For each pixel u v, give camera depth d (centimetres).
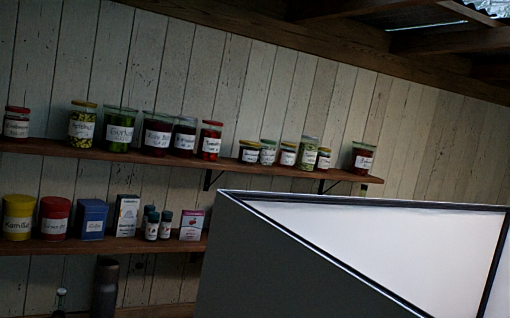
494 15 186.4
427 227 168.6
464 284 190.3
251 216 104.6
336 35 214.4
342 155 228.0
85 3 154.3
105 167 170.2
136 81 168.7
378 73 227.6
